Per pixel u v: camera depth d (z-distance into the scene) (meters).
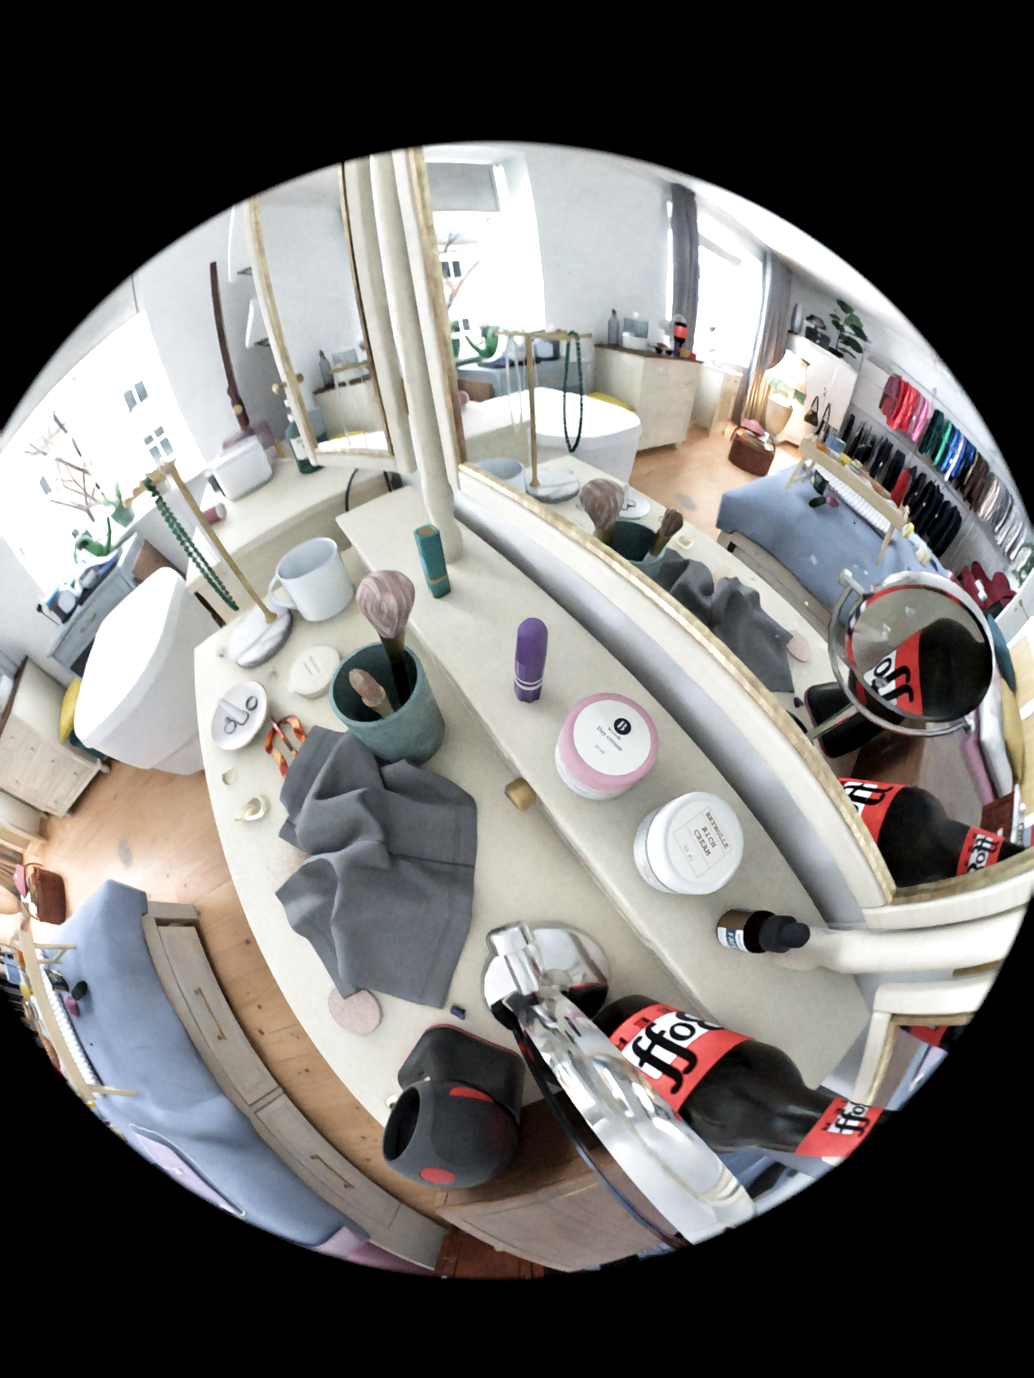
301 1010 0.214
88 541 0.601
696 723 0.267
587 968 0.226
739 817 0.210
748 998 0.144
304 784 0.312
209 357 0.499
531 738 0.248
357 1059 0.193
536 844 0.292
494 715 0.258
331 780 0.293
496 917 0.264
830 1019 0.108
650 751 0.192
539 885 0.275
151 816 1.024
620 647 0.310
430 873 0.271
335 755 0.305
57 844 0.857
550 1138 0.112
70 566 0.691
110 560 0.701
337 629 0.420
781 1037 0.117
